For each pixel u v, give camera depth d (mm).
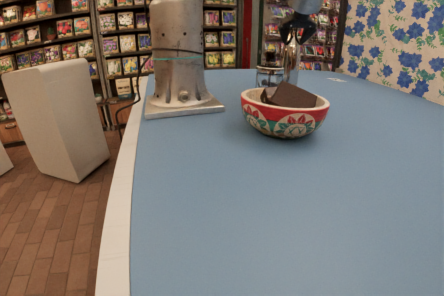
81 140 1304
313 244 182
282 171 291
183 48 435
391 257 158
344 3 1135
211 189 257
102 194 1276
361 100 679
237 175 283
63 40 1702
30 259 786
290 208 227
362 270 151
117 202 235
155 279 151
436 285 124
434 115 588
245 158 322
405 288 129
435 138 405
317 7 492
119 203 234
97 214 1118
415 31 795
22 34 1510
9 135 1762
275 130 343
